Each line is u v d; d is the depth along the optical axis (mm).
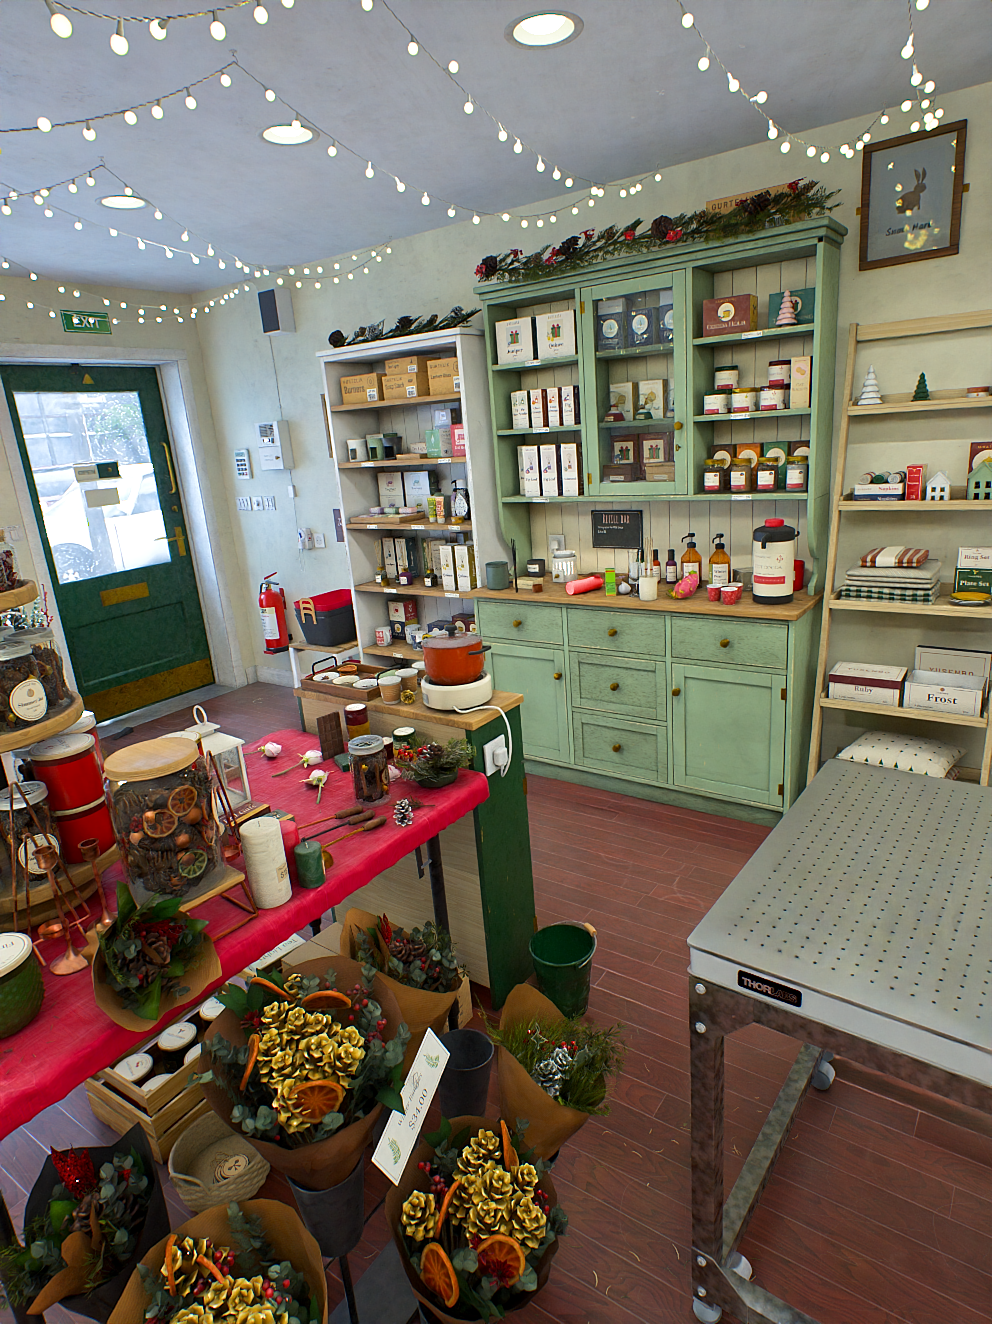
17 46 1757
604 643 3165
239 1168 1707
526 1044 1425
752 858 1373
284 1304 895
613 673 3189
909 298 2657
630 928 2476
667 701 3075
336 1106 1067
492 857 2066
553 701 3403
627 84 2206
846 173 2660
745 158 2820
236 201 2988
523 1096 1343
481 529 3553
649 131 2584
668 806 3227
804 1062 1782
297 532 4718
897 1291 1415
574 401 3223
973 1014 993
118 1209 1062
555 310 3368
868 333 2710
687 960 2312
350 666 2360
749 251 2672
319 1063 1077
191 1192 1621
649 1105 1836
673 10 1820
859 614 3032
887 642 3002
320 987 1293
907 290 2653
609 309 3088
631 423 3111
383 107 2234
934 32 2032
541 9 1771
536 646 3364
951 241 2530
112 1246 1081
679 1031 2049
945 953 1105
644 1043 2018
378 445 3830
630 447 3293
